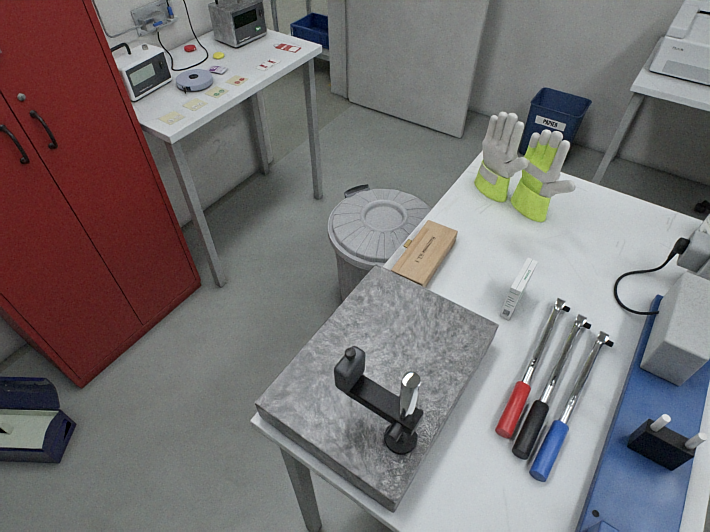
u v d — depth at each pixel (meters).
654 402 0.938
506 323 1.104
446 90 3.019
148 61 1.771
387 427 0.852
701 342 0.902
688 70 2.138
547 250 1.260
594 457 0.896
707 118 2.629
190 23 2.086
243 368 2.042
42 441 1.744
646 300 1.145
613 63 2.725
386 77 3.211
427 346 0.977
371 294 1.070
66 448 1.817
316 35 3.670
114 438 1.841
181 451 1.805
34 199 1.469
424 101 3.163
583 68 2.833
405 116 3.330
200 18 2.169
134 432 1.857
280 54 2.064
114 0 1.818
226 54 2.069
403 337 0.992
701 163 2.789
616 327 1.093
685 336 0.911
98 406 1.931
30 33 1.269
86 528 1.631
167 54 2.075
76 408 1.926
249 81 1.903
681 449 0.800
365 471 0.811
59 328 1.751
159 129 1.672
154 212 1.892
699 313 0.947
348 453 0.832
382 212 1.905
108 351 2.008
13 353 2.103
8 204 1.411
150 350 2.107
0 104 1.281
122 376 2.022
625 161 3.012
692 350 0.890
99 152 1.583
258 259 2.471
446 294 1.163
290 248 2.523
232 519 1.646
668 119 2.743
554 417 0.950
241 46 2.122
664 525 0.791
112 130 1.588
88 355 1.925
